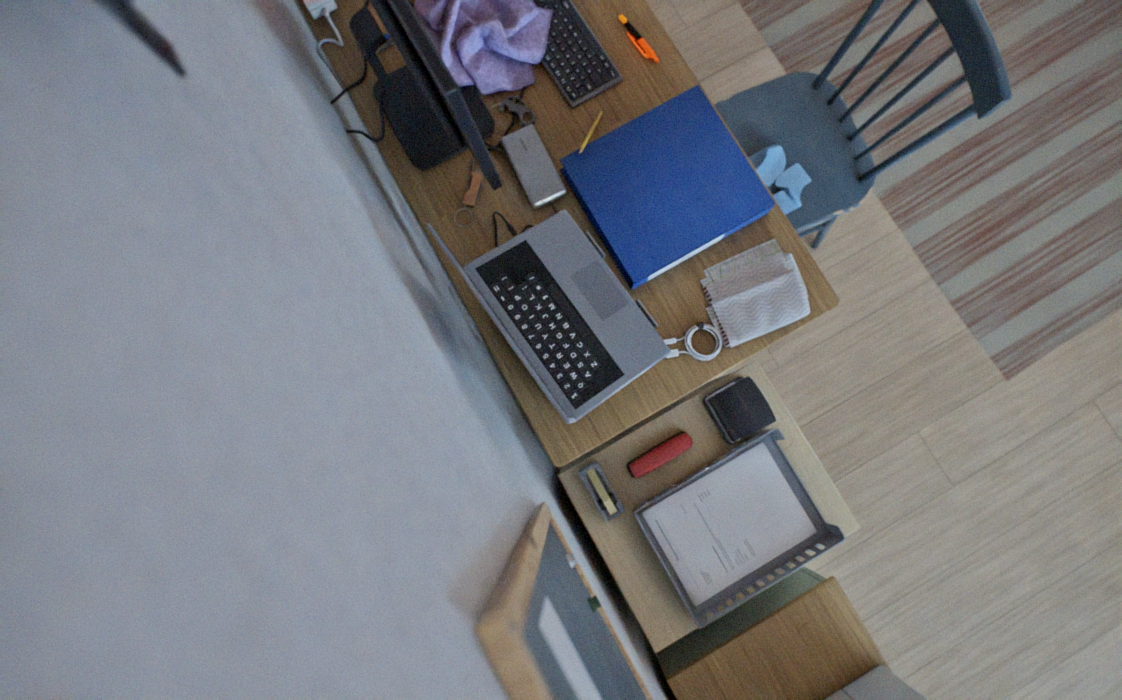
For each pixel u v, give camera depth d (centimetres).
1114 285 192.2
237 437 19.8
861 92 202.1
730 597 120.4
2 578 10.2
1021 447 185.4
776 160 151.1
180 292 21.3
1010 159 198.4
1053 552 180.9
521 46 120.9
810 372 189.0
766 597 136.4
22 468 11.7
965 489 183.7
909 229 195.3
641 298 116.9
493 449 77.2
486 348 183.8
